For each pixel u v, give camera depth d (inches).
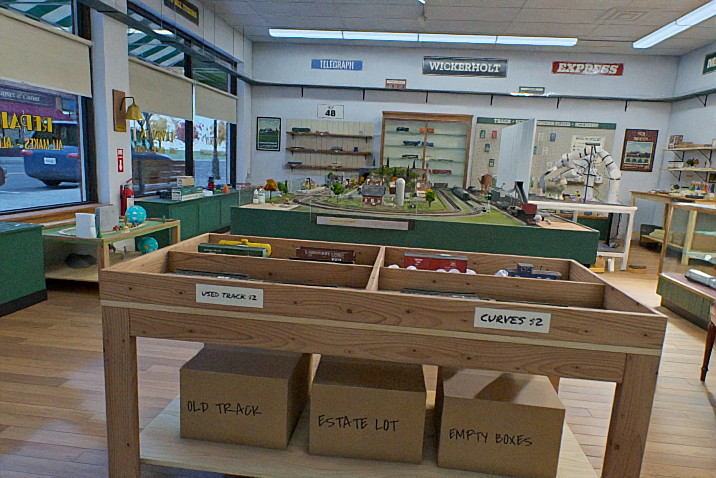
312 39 327.17
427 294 60.19
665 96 320.68
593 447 80.80
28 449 72.02
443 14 256.42
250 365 65.64
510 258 78.36
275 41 338.95
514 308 50.64
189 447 63.34
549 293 64.43
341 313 52.82
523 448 60.07
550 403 59.68
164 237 210.97
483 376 66.28
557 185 246.26
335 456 62.97
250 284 53.39
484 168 340.19
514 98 331.16
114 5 187.70
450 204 172.70
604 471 53.44
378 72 337.93
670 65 317.14
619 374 50.65
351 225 122.51
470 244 120.54
